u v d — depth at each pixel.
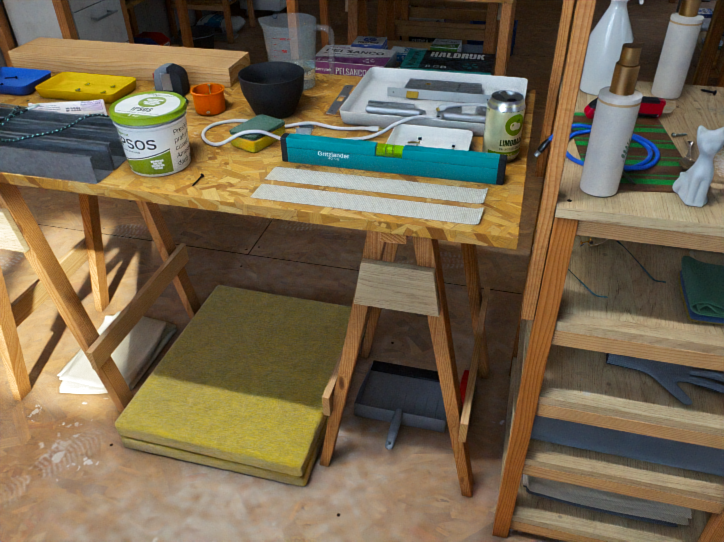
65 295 1.459
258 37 4.457
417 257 1.120
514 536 1.414
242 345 1.781
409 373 1.813
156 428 1.549
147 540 1.420
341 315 1.879
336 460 1.585
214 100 1.310
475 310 1.662
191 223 2.492
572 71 0.786
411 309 1.174
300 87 1.280
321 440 1.603
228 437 1.523
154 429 1.547
